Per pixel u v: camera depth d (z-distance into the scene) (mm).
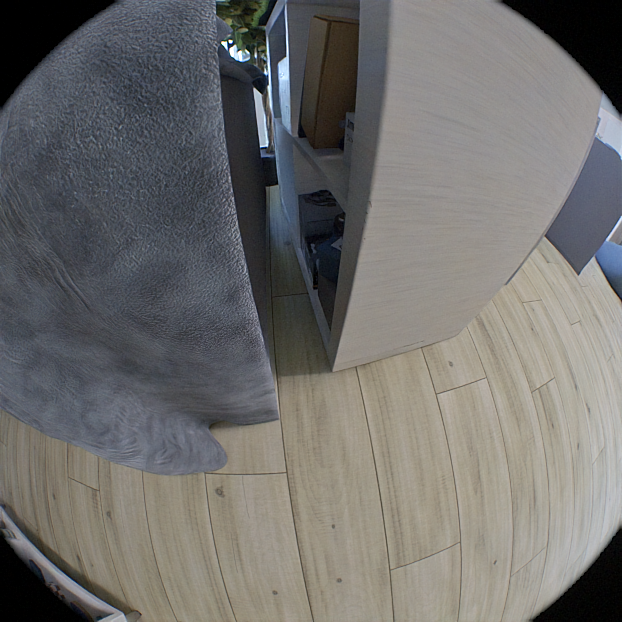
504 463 377
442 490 374
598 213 449
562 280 739
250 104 405
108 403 146
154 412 226
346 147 236
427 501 365
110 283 77
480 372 522
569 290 702
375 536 332
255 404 293
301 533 345
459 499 353
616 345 487
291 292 669
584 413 375
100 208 53
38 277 52
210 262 100
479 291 370
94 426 122
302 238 611
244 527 348
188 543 306
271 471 423
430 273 281
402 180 156
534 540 198
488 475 370
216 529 338
